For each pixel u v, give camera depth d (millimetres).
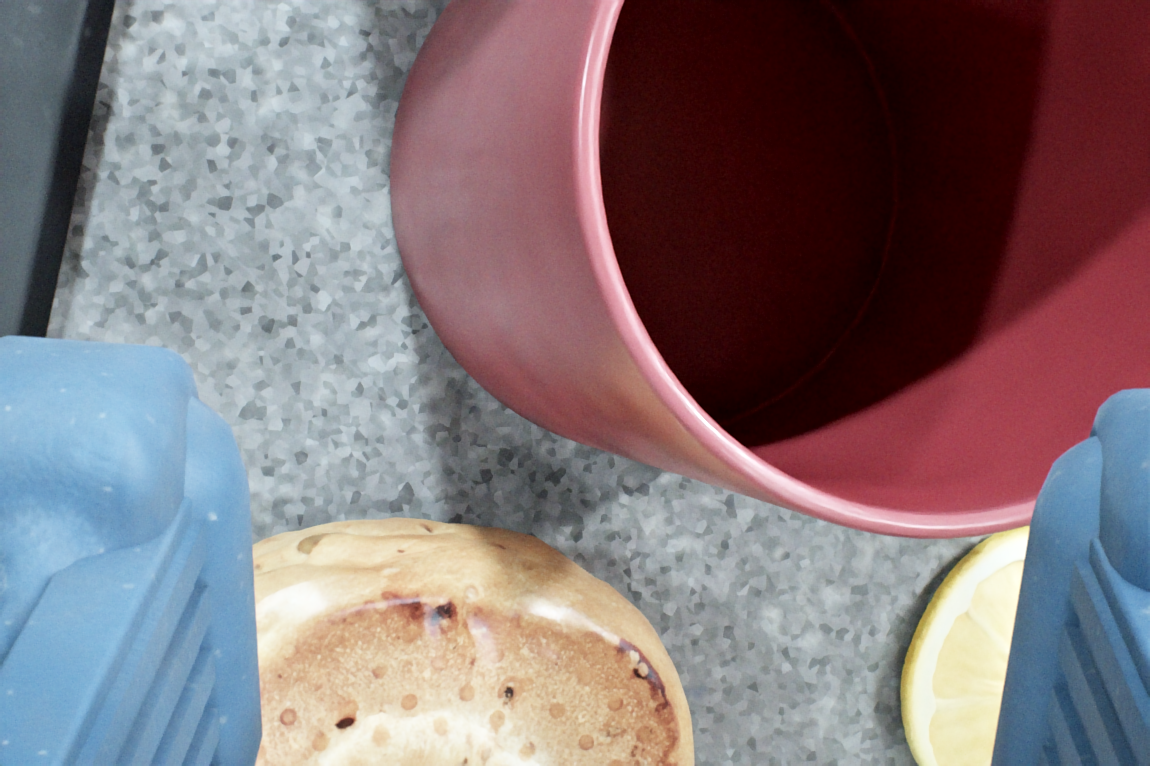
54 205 265
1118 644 113
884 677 311
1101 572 117
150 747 113
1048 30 252
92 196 275
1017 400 243
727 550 303
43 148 263
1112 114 245
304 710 255
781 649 307
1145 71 236
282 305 283
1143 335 229
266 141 281
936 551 313
